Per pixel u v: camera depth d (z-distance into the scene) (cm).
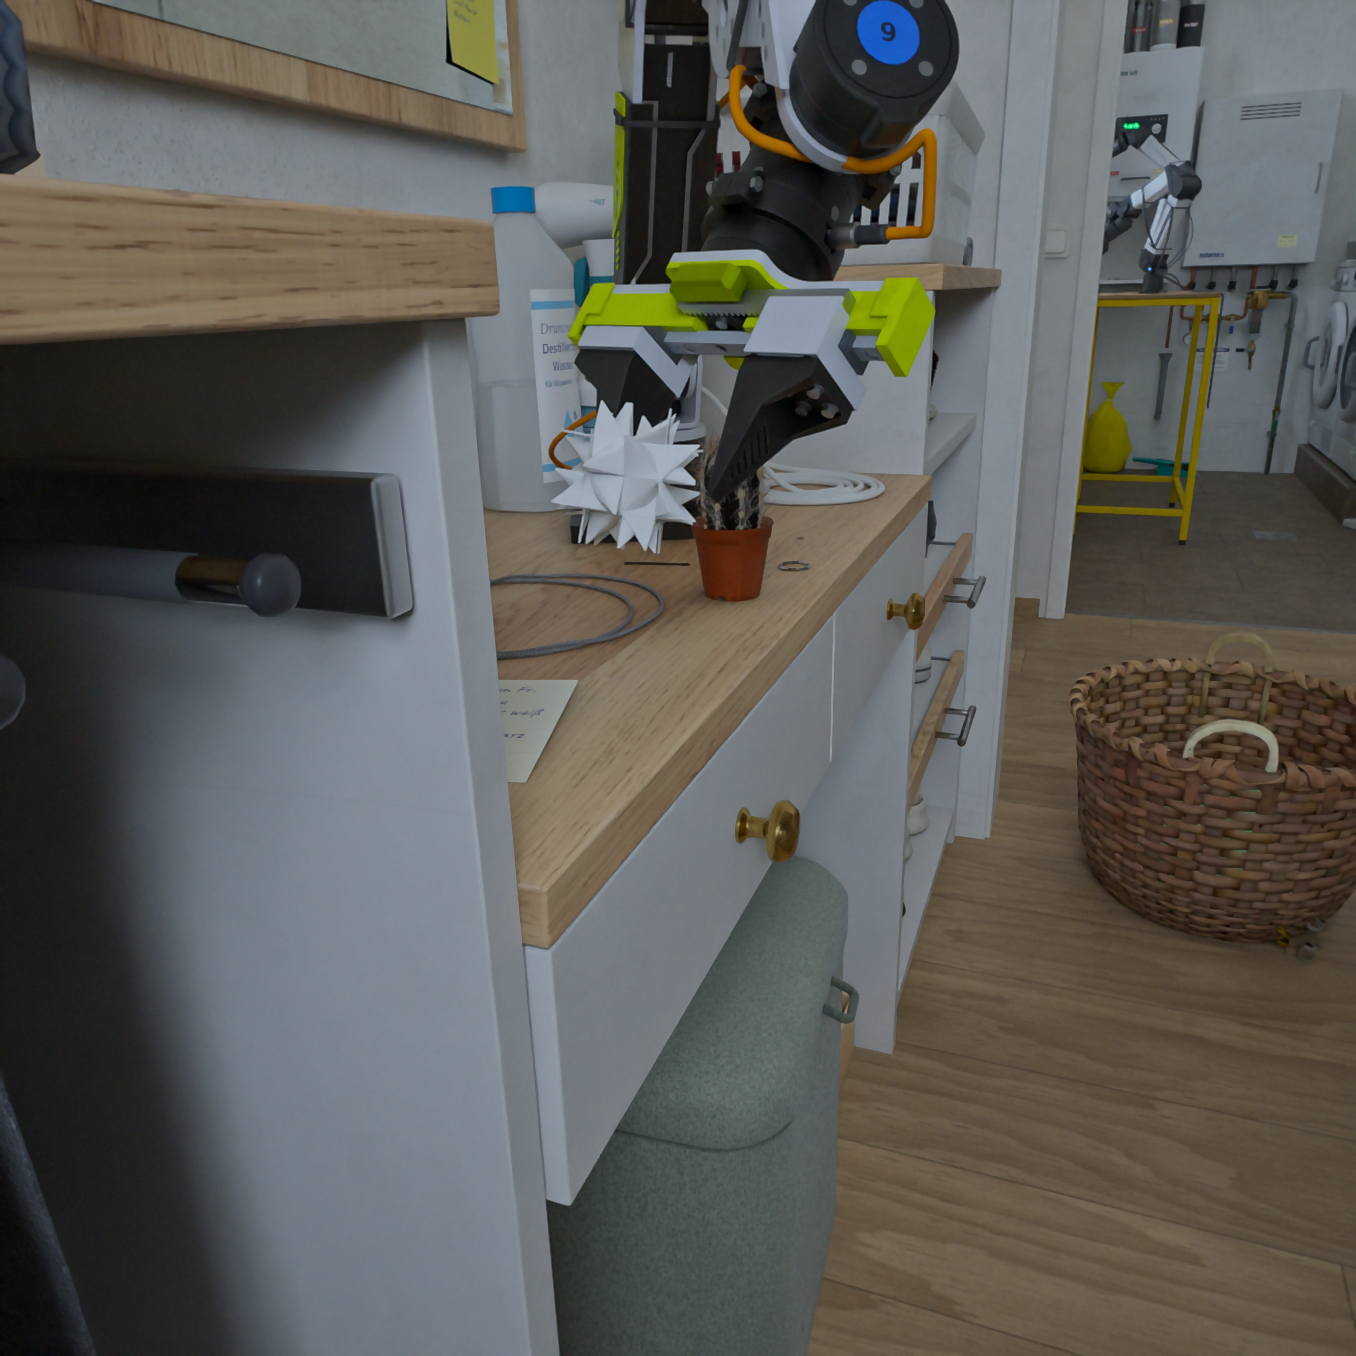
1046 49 149.3
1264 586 345.0
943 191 114.5
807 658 69.2
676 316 49.5
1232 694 185.0
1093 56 268.8
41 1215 28.5
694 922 52.5
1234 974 153.6
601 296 53.1
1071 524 307.9
